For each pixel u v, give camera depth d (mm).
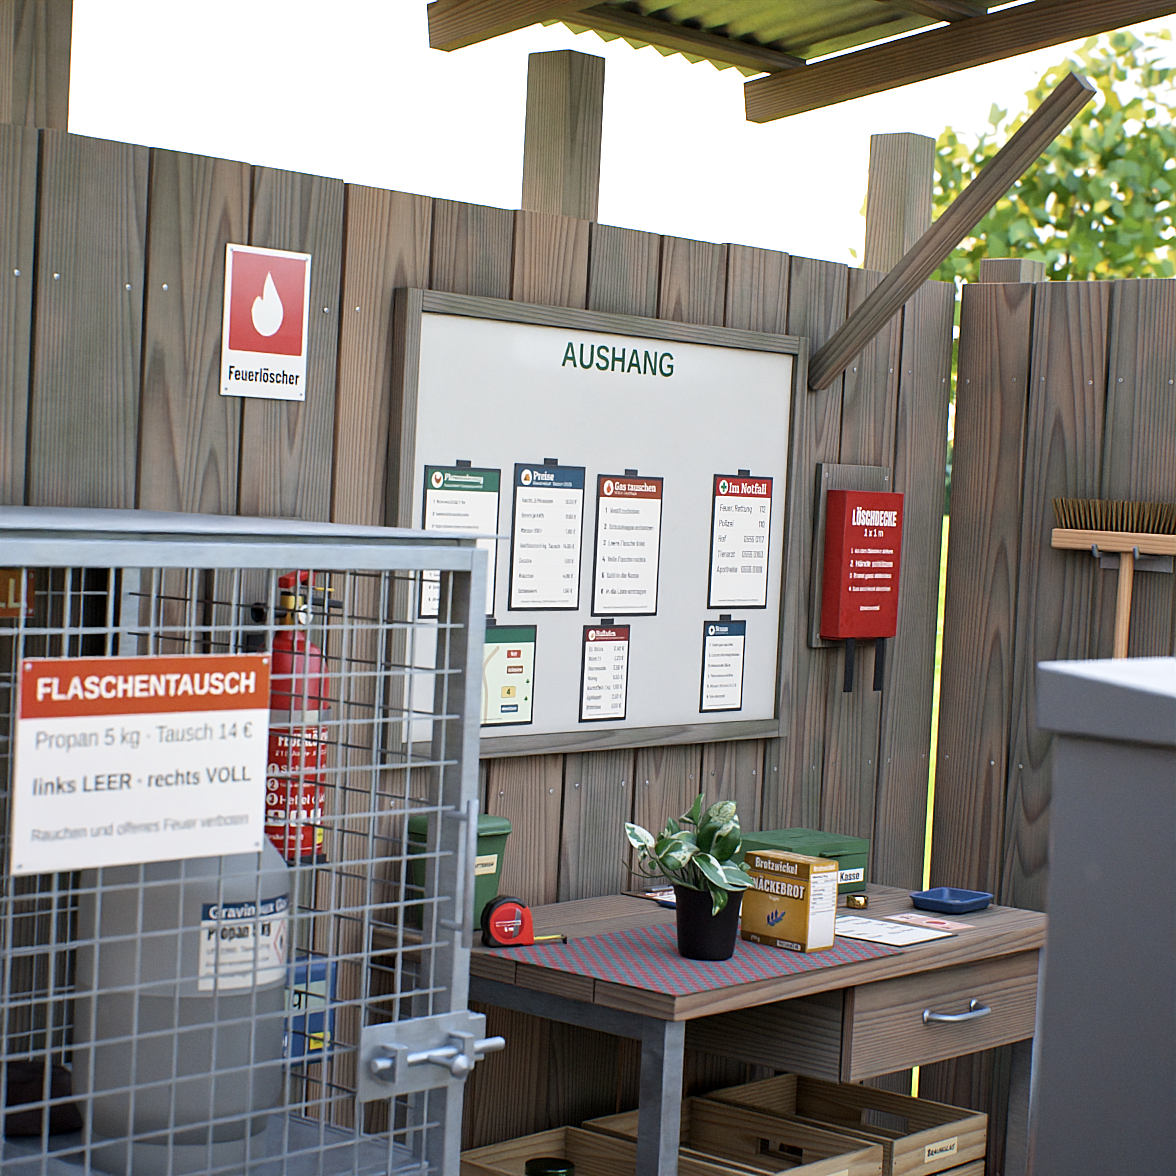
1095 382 4480
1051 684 1869
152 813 2443
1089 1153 1861
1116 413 4453
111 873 2694
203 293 3317
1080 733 1853
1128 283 4438
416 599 2703
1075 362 4507
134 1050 2463
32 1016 3146
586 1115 4016
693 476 4090
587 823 3972
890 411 4530
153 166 3243
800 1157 3903
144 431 3258
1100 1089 1855
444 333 3638
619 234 3940
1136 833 1836
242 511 3394
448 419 3655
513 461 3765
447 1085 2770
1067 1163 1873
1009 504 4596
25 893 3163
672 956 3474
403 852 2713
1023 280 4665
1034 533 4561
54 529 2412
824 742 4446
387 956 3654
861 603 4401
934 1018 3695
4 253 3080
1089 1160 1861
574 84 3933
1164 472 4391
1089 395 4488
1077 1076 1867
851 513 4361
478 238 3703
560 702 3880
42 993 3193
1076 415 4505
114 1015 2687
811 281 4325
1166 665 1977
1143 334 4419
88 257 3174
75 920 3225
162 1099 2677
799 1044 3629
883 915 3905
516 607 3787
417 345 3581
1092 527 4440
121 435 3231
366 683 3587
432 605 3651
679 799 4143
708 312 4118
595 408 3897
